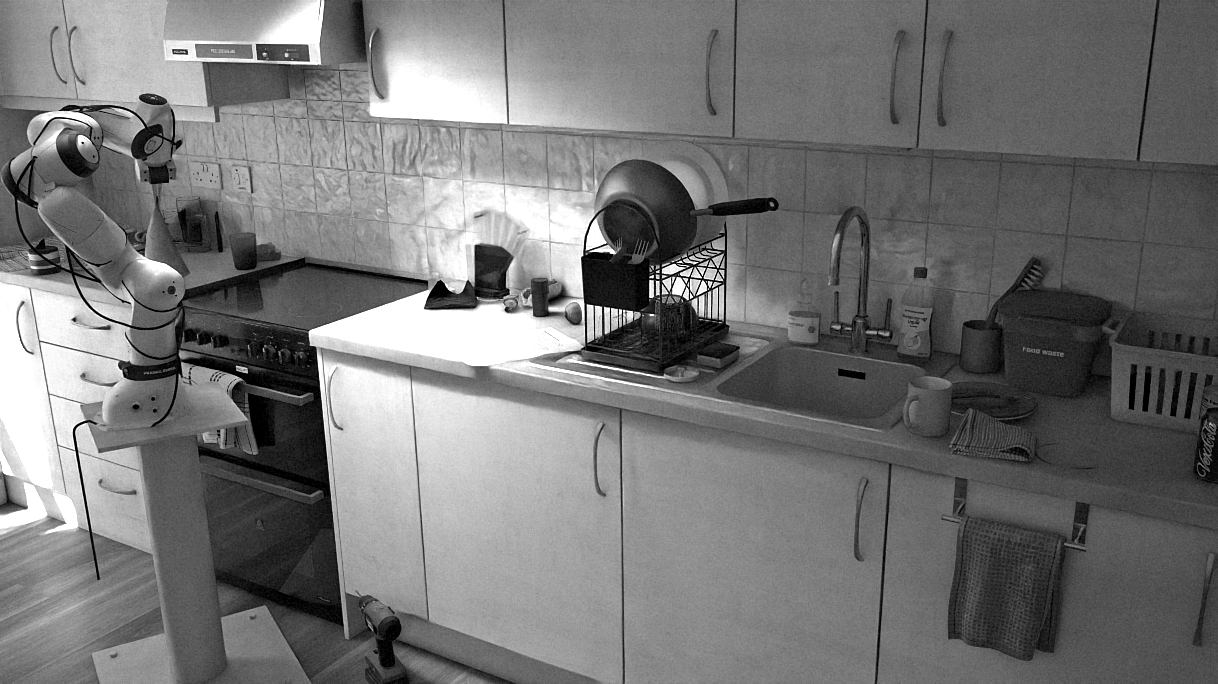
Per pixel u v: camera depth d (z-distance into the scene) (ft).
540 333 9.251
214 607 9.647
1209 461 6.266
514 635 9.197
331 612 10.531
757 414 7.429
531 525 8.770
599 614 8.644
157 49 10.871
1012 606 6.653
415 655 10.104
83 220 8.192
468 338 9.153
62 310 11.380
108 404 8.812
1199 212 7.435
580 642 8.828
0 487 13.186
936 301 8.532
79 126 8.521
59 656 10.172
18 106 12.416
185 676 9.643
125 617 10.795
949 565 6.996
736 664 8.077
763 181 9.017
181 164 12.705
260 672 9.815
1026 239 8.064
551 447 8.448
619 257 7.960
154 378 8.863
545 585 8.863
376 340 9.137
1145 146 6.574
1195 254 7.514
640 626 8.458
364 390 9.357
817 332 8.772
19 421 12.400
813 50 7.464
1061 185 7.842
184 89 10.820
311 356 9.649
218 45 9.752
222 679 9.722
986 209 8.155
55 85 11.865
